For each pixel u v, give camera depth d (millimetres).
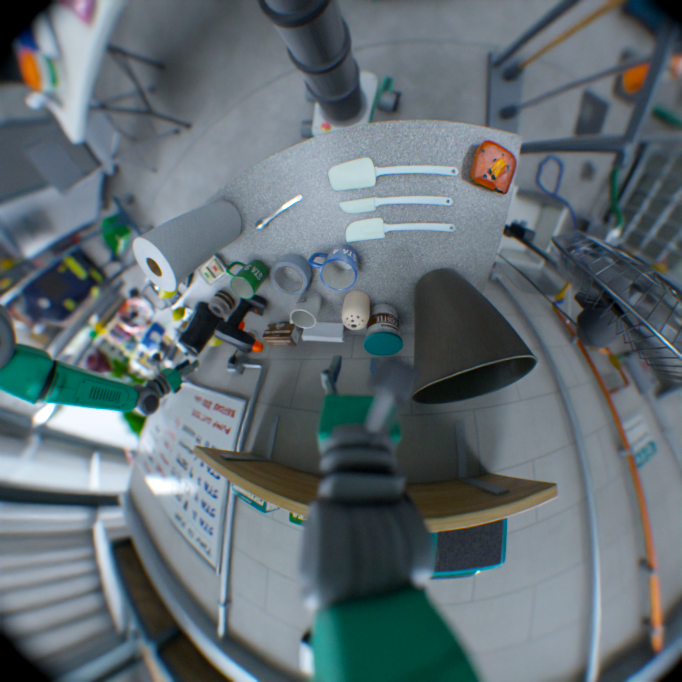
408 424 408
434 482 291
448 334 248
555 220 394
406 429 401
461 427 358
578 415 210
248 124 301
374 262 374
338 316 553
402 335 596
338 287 347
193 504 256
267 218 266
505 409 345
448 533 131
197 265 208
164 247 117
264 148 467
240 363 631
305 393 529
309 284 435
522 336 464
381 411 106
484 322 212
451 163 152
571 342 354
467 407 390
